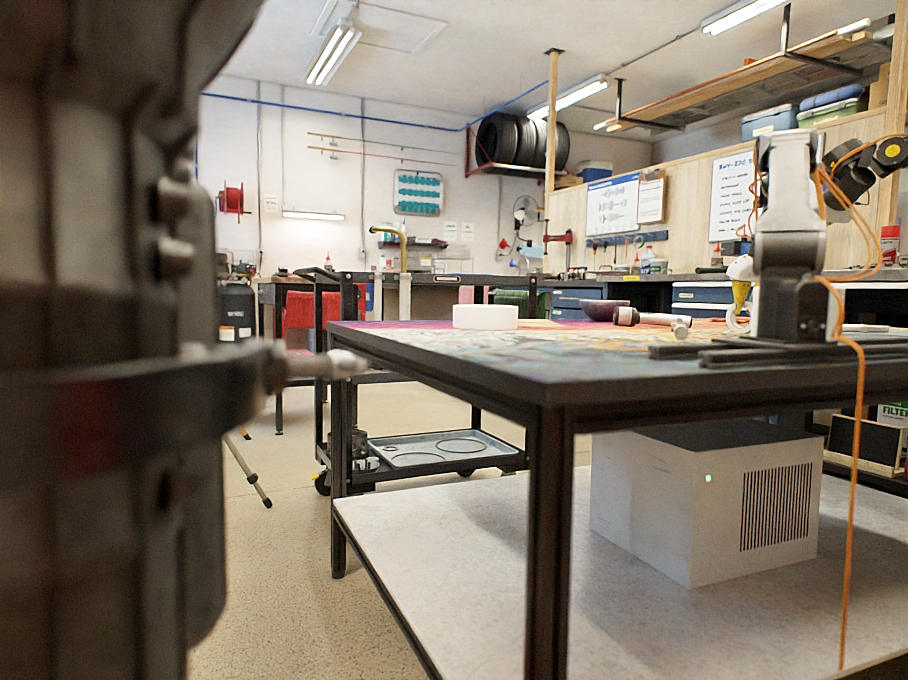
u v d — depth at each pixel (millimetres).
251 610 1444
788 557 1241
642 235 3782
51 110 308
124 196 350
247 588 1548
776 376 719
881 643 974
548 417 600
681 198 3505
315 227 5808
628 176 3898
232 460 2674
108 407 276
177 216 385
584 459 2775
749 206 3074
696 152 6873
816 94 5585
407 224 6211
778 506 1215
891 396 833
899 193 4965
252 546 1796
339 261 5938
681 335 1130
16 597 288
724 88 4568
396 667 1236
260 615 1423
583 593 1108
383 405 3974
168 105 372
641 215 3741
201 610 475
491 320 1315
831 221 1343
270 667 1232
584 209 4349
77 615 311
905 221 4928
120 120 354
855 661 925
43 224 307
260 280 3450
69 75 314
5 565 286
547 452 603
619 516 1309
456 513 1489
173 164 410
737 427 1321
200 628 474
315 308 2192
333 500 1574
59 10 299
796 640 975
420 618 1015
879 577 1199
